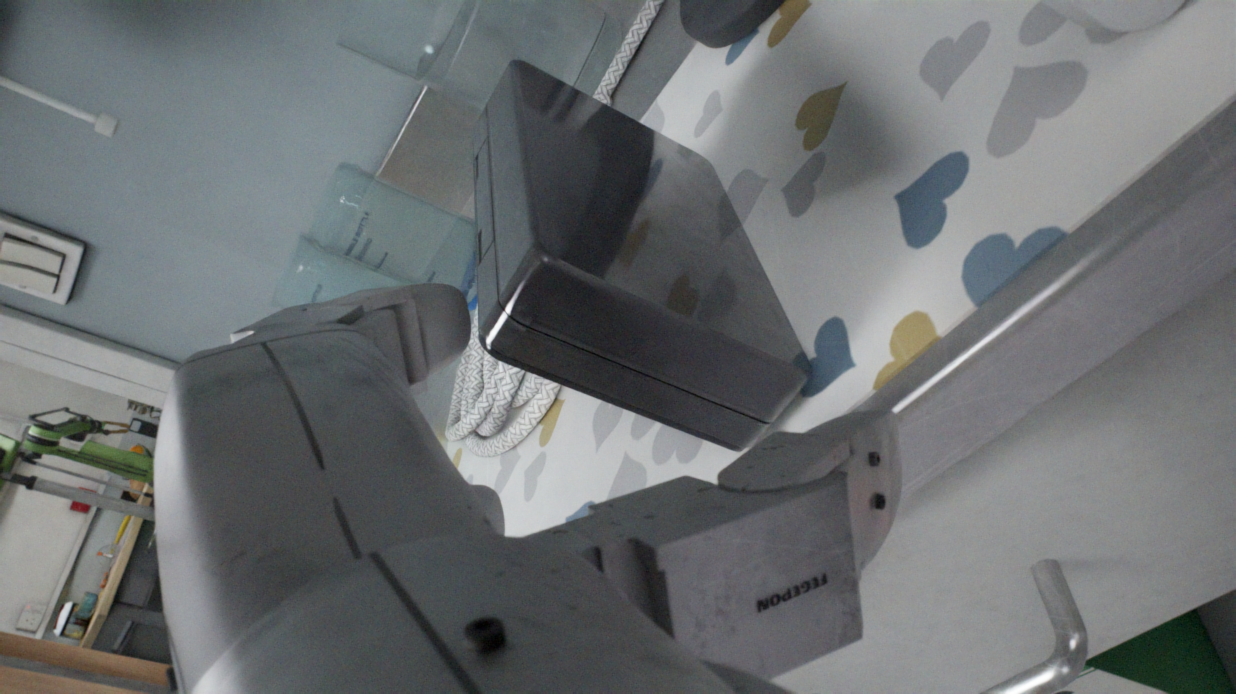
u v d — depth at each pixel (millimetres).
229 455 116
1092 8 226
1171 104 223
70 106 674
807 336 316
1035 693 328
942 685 415
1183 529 330
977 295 255
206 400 128
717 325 284
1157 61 232
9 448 3753
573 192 303
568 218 285
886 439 175
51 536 4673
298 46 744
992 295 252
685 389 289
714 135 437
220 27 731
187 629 106
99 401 5243
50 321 945
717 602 132
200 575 106
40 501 4747
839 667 400
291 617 86
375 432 122
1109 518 324
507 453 521
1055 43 264
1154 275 232
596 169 331
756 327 299
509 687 66
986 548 336
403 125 786
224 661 87
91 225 863
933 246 277
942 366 259
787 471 148
